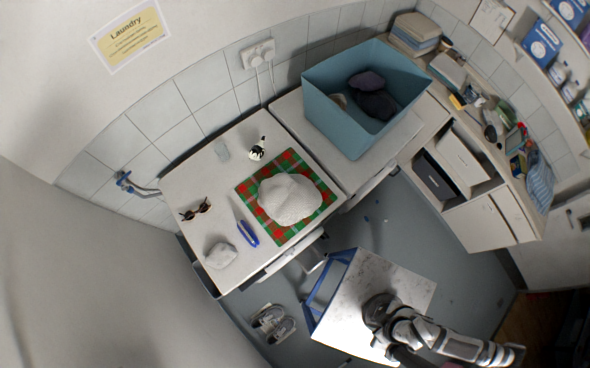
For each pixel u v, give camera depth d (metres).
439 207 1.565
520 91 0.806
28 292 0.188
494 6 0.618
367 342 0.685
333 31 0.921
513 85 0.836
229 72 0.761
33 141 0.326
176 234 1.504
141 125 0.652
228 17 0.562
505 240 0.999
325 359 1.257
